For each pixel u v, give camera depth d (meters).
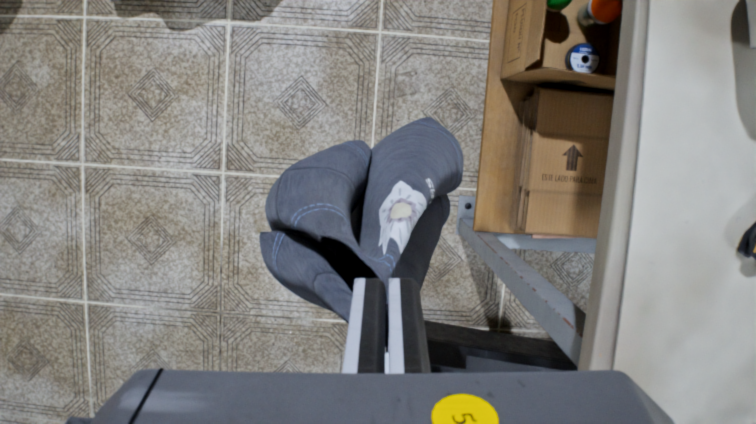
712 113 0.373
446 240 1.207
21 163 1.161
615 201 0.387
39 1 1.107
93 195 1.175
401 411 0.086
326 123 1.162
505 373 0.093
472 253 1.212
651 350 0.401
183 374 0.094
